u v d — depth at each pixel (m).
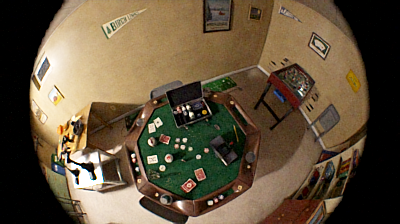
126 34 0.938
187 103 1.124
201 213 0.533
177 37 1.333
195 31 1.370
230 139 0.895
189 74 1.979
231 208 1.008
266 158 1.404
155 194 0.615
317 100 1.323
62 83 0.626
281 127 1.691
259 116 1.857
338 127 0.784
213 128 0.961
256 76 2.514
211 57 1.895
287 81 1.317
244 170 0.722
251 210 0.934
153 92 1.230
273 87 2.297
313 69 1.216
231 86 2.291
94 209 0.603
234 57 2.141
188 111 1.022
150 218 0.871
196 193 0.644
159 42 1.268
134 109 1.909
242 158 0.783
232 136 0.910
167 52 1.448
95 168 0.779
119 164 1.354
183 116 1.021
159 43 1.280
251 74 2.555
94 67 0.944
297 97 0.993
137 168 0.733
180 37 1.353
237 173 0.722
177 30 1.247
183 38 1.385
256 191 1.116
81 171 0.676
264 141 1.576
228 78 2.441
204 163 0.787
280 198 0.938
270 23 1.652
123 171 1.293
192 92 1.036
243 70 2.616
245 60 2.369
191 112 1.004
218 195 0.631
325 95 1.086
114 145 1.547
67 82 0.704
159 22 1.044
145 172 0.720
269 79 1.344
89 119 1.103
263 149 1.499
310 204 0.324
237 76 2.495
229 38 1.704
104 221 0.514
